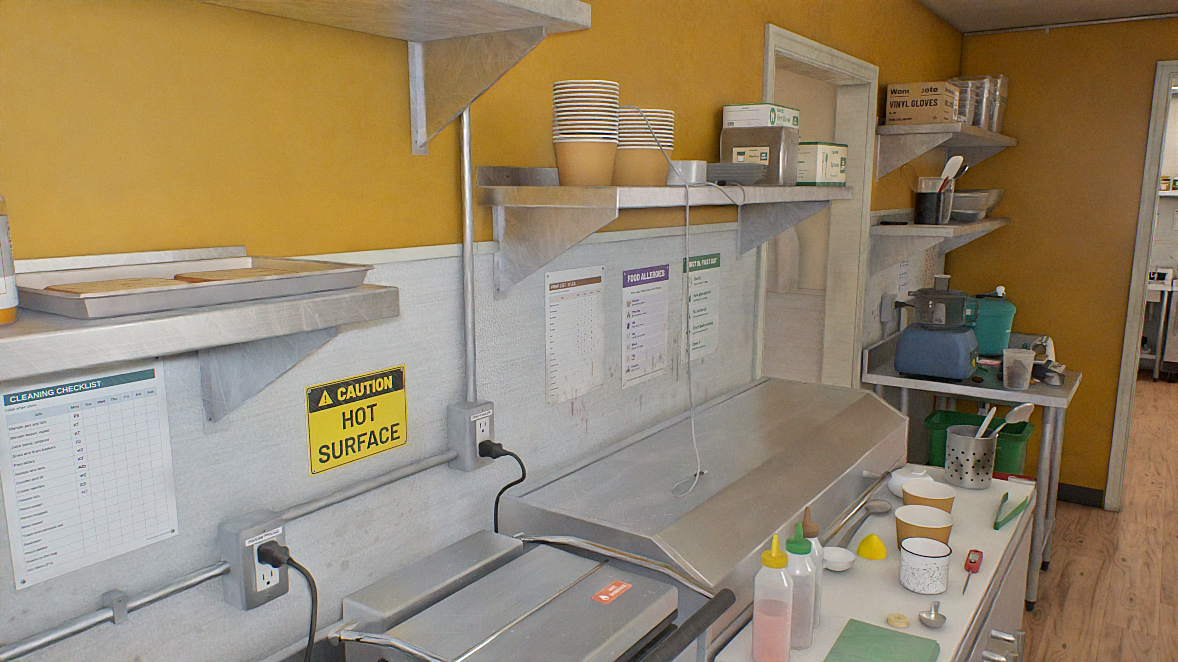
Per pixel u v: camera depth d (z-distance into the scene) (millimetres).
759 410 2153
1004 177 4442
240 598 1138
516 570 1291
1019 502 2021
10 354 648
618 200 1333
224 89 1087
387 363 1366
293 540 1250
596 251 1829
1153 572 3682
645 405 2077
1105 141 4165
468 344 1497
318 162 1217
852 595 1561
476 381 1550
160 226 1037
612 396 1946
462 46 1286
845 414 2142
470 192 1452
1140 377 7444
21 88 898
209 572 1117
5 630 940
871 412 2229
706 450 1826
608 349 1910
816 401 2243
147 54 1002
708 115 2191
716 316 2352
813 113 3447
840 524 1680
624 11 1821
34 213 921
